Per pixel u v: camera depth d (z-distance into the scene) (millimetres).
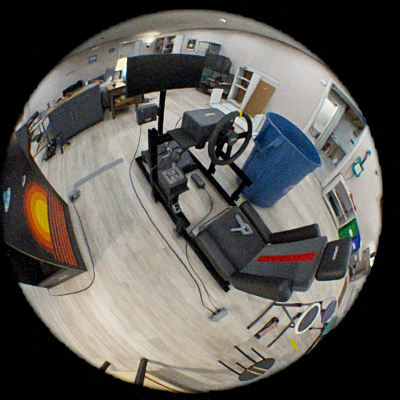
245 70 1834
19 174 229
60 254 528
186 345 662
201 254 1037
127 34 1218
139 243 1048
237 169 1092
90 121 1511
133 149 1478
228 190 1408
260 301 926
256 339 692
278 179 990
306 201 1586
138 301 823
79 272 717
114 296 795
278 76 1400
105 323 626
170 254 1051
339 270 225
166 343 651
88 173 1248
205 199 1320
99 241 980
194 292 934
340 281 974
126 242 1030
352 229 1058
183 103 2197
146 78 644
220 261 846
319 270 342
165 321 774
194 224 1195
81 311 600
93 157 1355
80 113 1249
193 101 2304
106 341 501
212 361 548
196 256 1074
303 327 252
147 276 939
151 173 900
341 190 1413
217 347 661
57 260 458
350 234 1109
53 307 439
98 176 1253
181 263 1031
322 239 488
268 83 1716
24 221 247
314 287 979
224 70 1923
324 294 898
